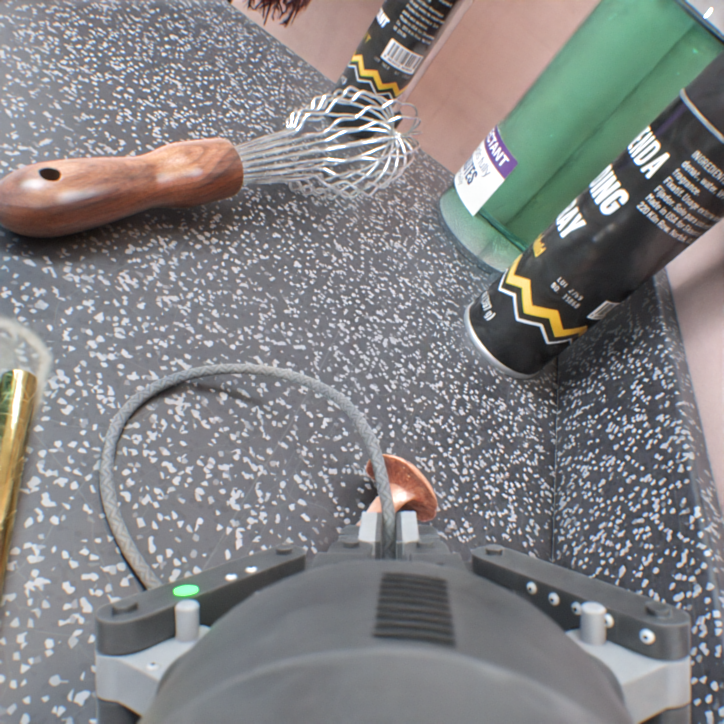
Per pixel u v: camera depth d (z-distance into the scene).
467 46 1.034
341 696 0.057
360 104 0.446
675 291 0.420
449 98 1.088
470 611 0.078
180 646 0.137
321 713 0.055
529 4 0.978
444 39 0.764
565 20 0.979
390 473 0.279
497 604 0.084
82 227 0.281
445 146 1.138
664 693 0.128
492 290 0.417
